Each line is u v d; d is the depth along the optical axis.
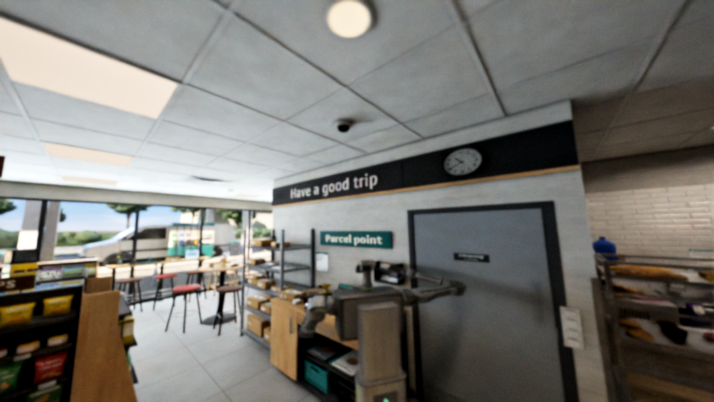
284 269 2.599
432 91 1.303
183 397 1.921
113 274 4.104
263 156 2.436
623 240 2.552
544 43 0.969
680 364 1.392
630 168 2.561
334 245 2.608
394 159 2.187
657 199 2.418
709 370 1.327
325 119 1.623
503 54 1.028
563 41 0.960
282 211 3.393
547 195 1.432
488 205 1.636
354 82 1.209
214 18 0.836
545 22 0.869
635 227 2.501
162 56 1.015
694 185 2.278
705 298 2.189
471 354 1.638
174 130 1.773
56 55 0.996
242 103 1.403
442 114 1.572
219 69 1.102
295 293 2.307
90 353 1.435
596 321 1.254
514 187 1.547
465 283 1.699
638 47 0.997
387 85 1.243
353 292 1.283
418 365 1.879
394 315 1.121
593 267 1.279
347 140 2.019
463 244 1.729
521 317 1.469
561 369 1.361
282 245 2.538
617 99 1.405
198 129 1.760
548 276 1.399
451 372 1.715
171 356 2.546
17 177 3.242
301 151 2.293
